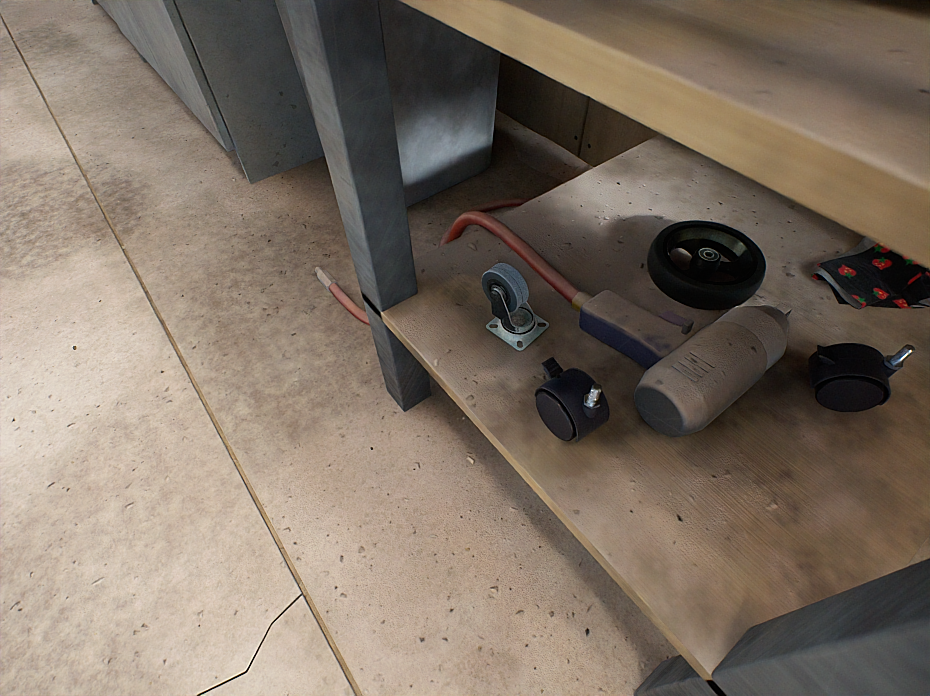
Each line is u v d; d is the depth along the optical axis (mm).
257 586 588
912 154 123
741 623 362
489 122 1008
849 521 405
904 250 127
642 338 471
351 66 360
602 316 495
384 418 723
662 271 548
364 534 623
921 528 401
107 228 1001
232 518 638
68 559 611
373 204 451
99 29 1629
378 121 402
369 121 397
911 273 547
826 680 242
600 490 425
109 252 956
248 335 823
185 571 600
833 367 444
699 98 149
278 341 814
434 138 947
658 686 446
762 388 484
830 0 186
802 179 138
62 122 1263
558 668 533
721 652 351
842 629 229
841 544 394
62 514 645
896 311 541
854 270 563
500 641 549
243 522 635
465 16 212
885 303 546
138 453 696
